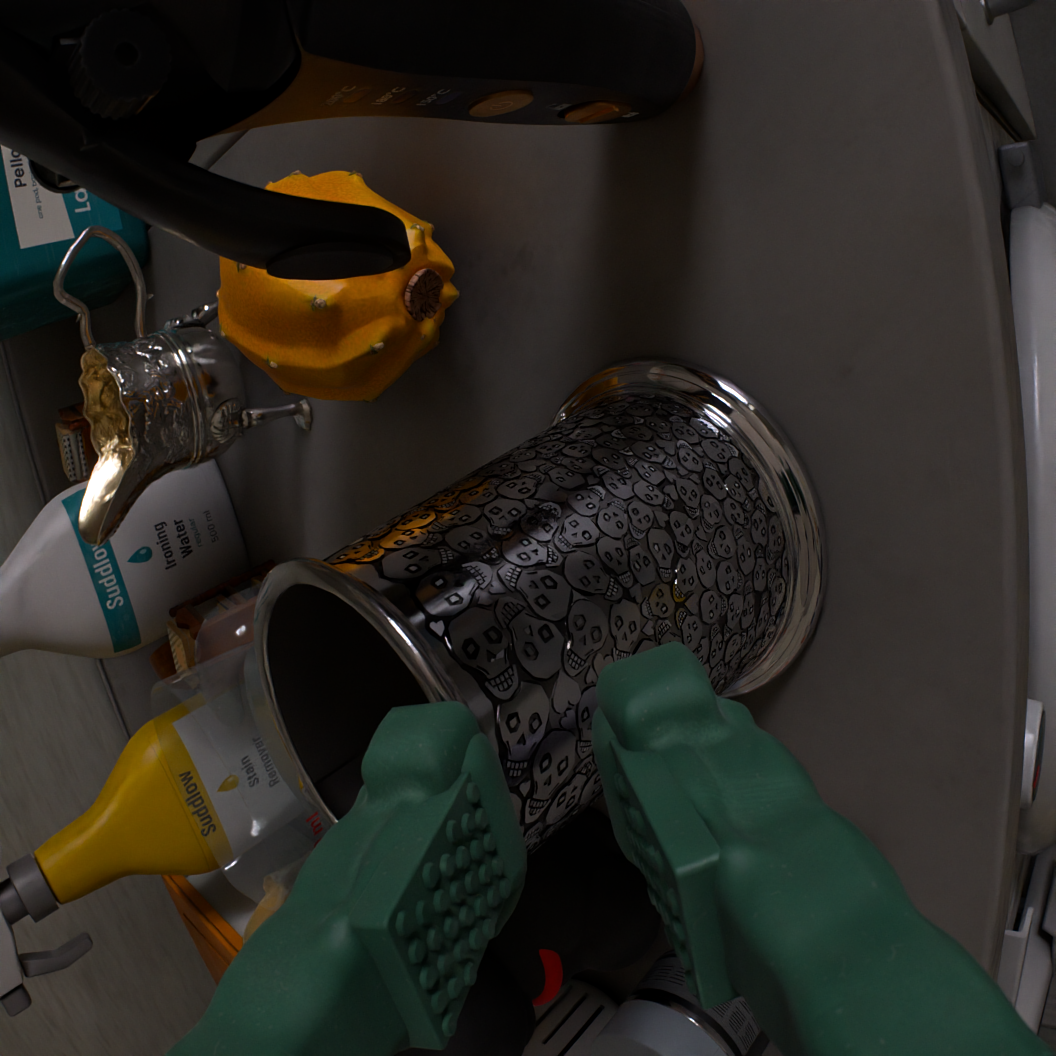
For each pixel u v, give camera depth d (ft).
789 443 0.625
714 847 0.244
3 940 1.075
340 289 0.688
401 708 0.364
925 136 0.465
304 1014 0.229
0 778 1.667
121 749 1.926
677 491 0.568
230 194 0.292
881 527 0.598
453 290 0.734
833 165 0.521
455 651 0.422
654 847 0.274
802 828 0.244
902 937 0.186
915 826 0.659
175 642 1.230
